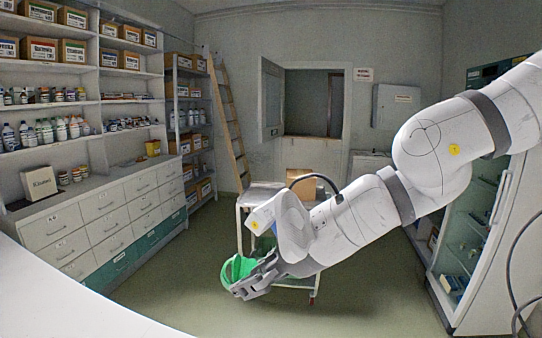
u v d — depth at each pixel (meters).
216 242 2.504
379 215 0.208
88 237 1.376
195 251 2.319
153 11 2.302
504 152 0.135
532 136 0.120
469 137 0.143
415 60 2.534
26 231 0.940
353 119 2.982
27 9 0.915
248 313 1.545
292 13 2.804
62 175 1.439
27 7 0.911
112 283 1.639
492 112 0.132
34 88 1.207
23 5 0.897
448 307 1.188
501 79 0.137
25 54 0.994
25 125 1.144
